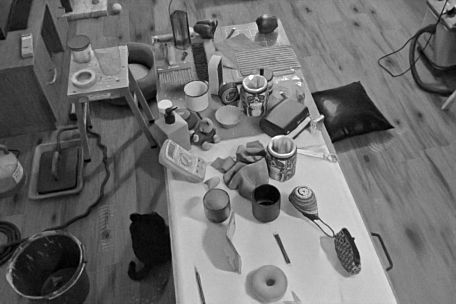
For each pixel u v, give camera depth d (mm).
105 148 2526
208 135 1527
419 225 2140
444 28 2571
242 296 1190
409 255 2043
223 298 1189
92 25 3346
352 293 1181
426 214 2177
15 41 2437
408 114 2611
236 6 3422
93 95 2129
